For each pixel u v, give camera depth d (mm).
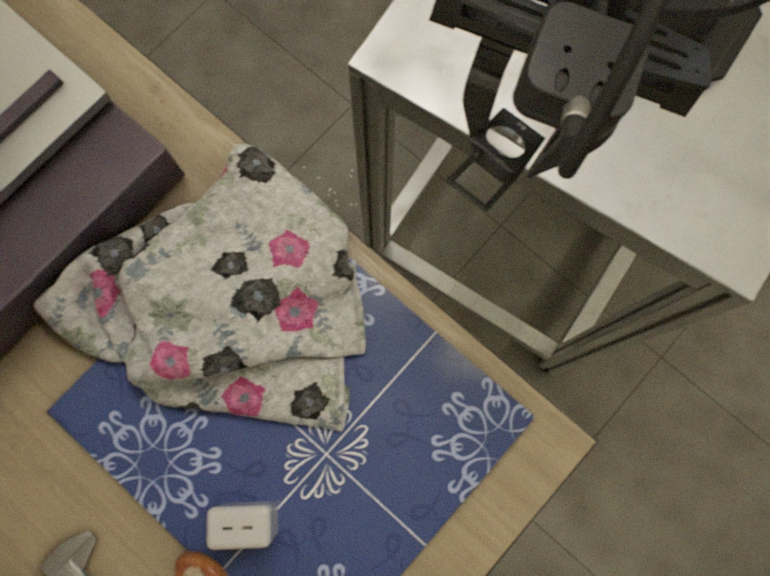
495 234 1679
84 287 724
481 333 1631
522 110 332
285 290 705
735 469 1564
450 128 788
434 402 729
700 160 768
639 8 734
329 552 700
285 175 752
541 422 727
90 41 820
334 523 706
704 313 831
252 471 717
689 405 1593
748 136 773
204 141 794
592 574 1522
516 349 1623
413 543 701
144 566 702
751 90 784
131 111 802
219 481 715
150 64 814
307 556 700
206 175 785
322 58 1777
